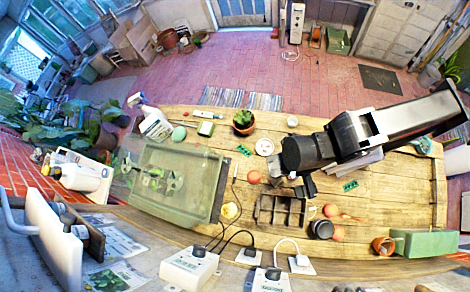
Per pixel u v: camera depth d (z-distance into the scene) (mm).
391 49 1370
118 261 231
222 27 2260
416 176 512
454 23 688
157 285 211
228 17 2060
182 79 2017
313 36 1713
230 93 1798
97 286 141
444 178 447
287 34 2012
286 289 231
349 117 209
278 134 644
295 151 251
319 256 481
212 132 679
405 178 522
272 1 1616
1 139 613
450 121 167
